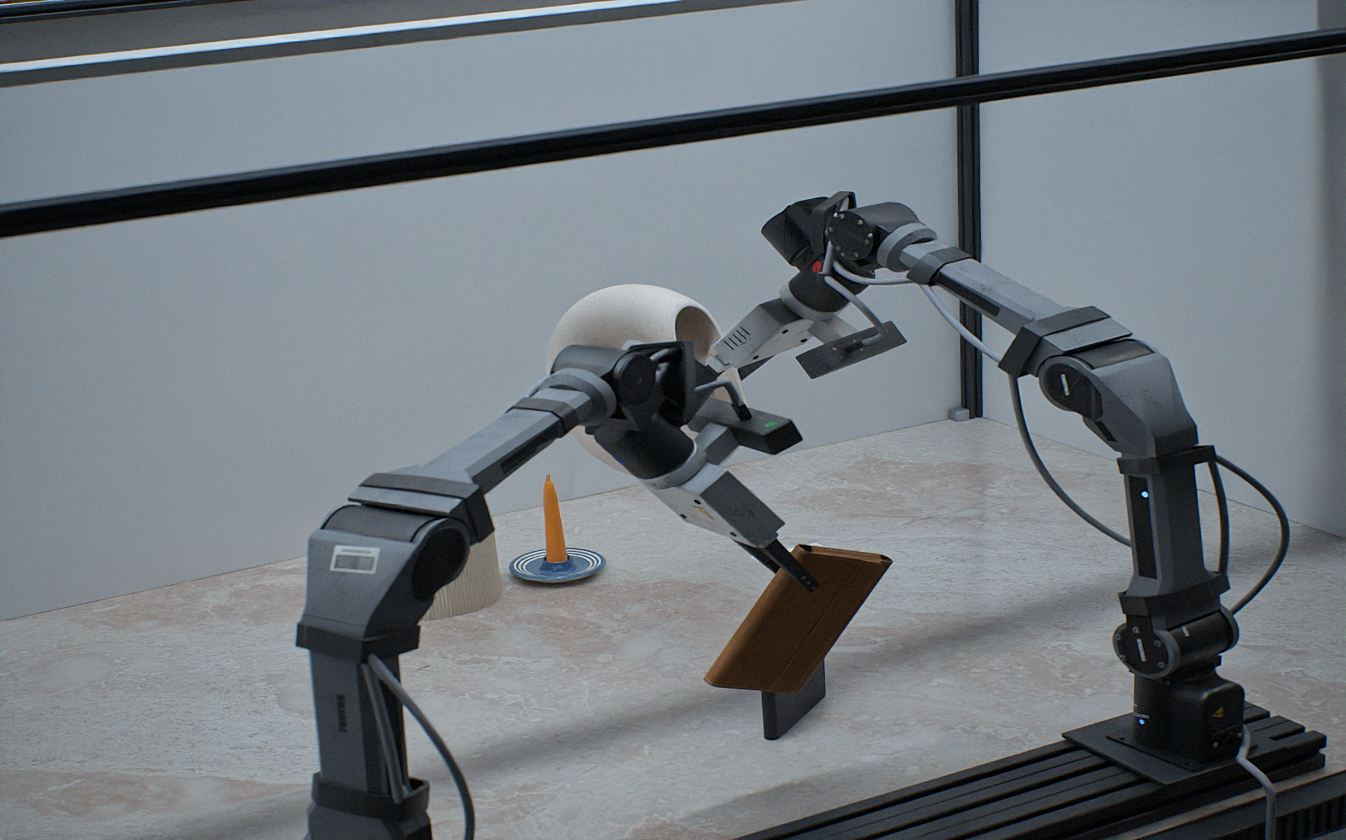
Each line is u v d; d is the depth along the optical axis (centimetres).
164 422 247.0
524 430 163.5
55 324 237.1
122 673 230.6
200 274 243.1
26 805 202.6
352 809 155.5
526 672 226.6
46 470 242.2
